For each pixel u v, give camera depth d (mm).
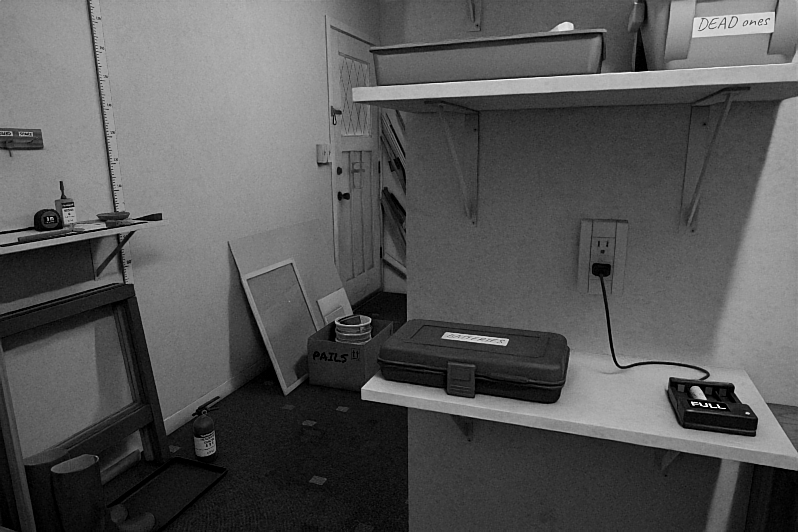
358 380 2780
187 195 2417
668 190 817
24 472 1483
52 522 1572
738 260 804
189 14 2355
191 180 2434
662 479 913
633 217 843
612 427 664
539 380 716
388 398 767
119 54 2031
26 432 1788
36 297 1790
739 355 831
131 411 2046
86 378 1989
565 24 616
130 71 2083
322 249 3498
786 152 755
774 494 769
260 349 3036
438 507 1084
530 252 911
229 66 2628
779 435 640
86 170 1933
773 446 617
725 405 661
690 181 801
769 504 775
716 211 801
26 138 1708
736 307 819
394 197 4529
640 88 575
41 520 1557
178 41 2306
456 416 926
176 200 2356
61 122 1832
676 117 793
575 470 965
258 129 2883
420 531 1112
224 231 2674
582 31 593
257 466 2145
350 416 2539
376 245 4555
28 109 1724
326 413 2570
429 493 1084
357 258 4249
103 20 1958
